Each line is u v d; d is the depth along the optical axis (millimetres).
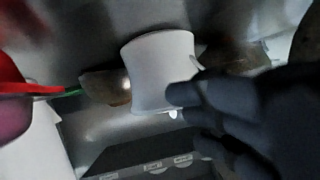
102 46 128
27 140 159
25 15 63
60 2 61
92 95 231
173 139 640
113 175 499
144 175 765
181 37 121
